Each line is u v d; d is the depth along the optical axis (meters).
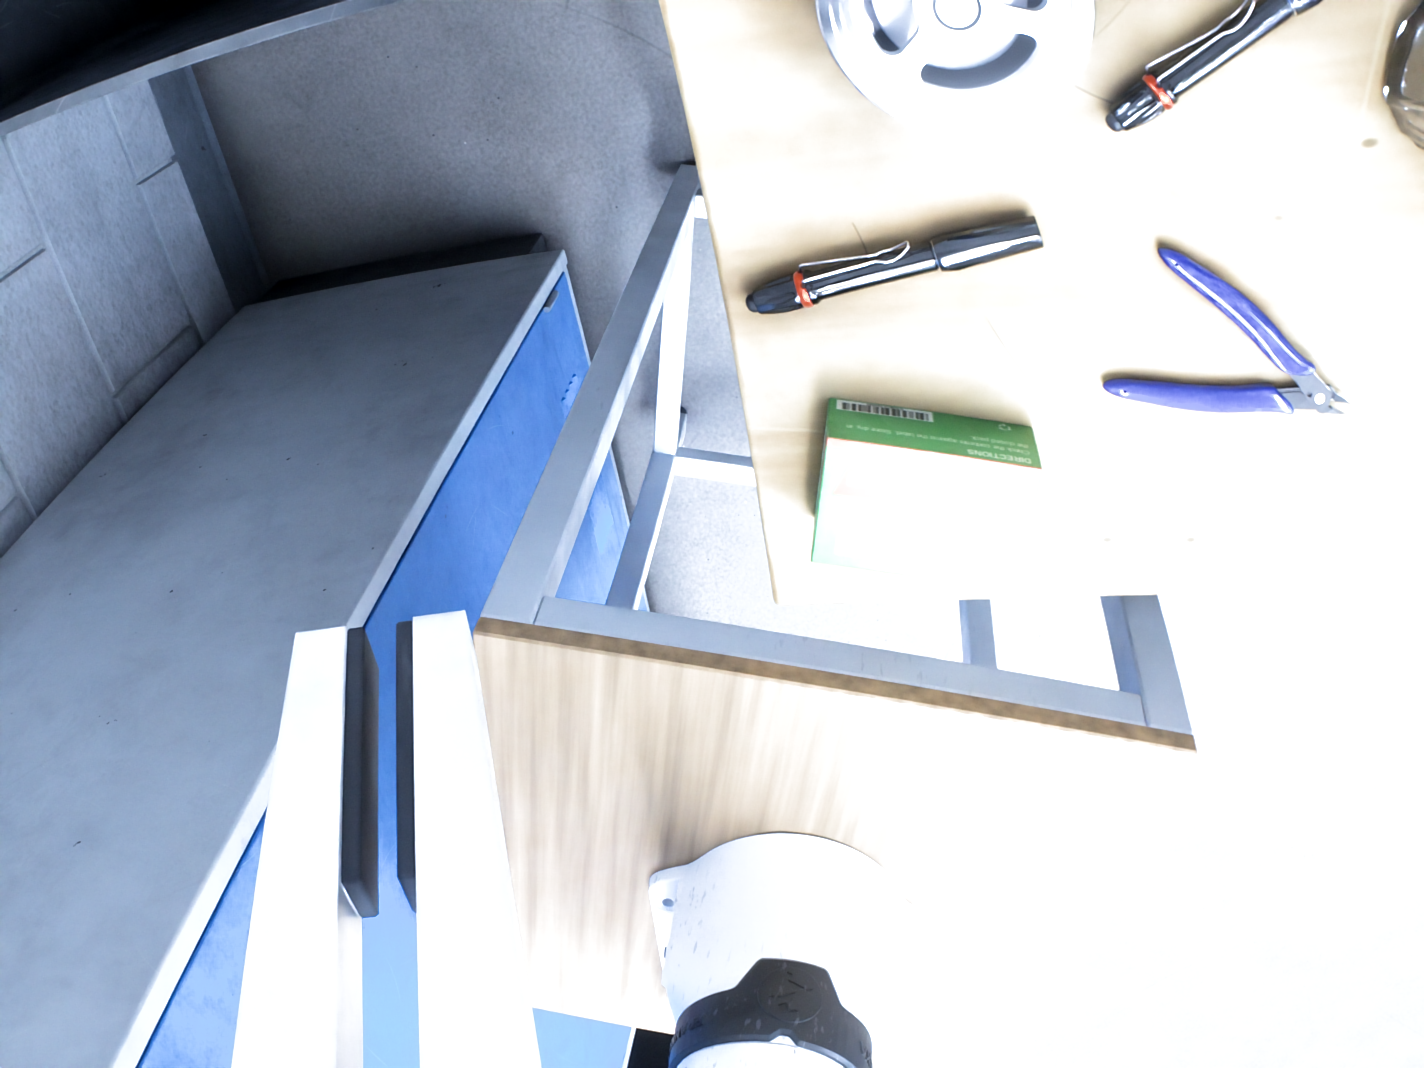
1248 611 1.496
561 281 1.322
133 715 0.804
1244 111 0.379
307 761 0.119
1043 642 1.641
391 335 1.246
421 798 0.115
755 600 1.732
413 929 0.913
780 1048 0.608
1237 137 0.387
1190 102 0.385
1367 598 1.412
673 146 1.301
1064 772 0.614
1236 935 1.942
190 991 0.635
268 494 1.016
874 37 0.392
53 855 0.707
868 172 0.453
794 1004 0.622
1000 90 0.374
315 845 0.113
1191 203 0.414
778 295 0.488
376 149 1.392
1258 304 0.432
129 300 1.280
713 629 0.659
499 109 1.319
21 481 1.122
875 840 0.688
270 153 1.425
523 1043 0.098
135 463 1.162
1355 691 1.520
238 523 0.988
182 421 1.217
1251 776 1.689
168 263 1.356
